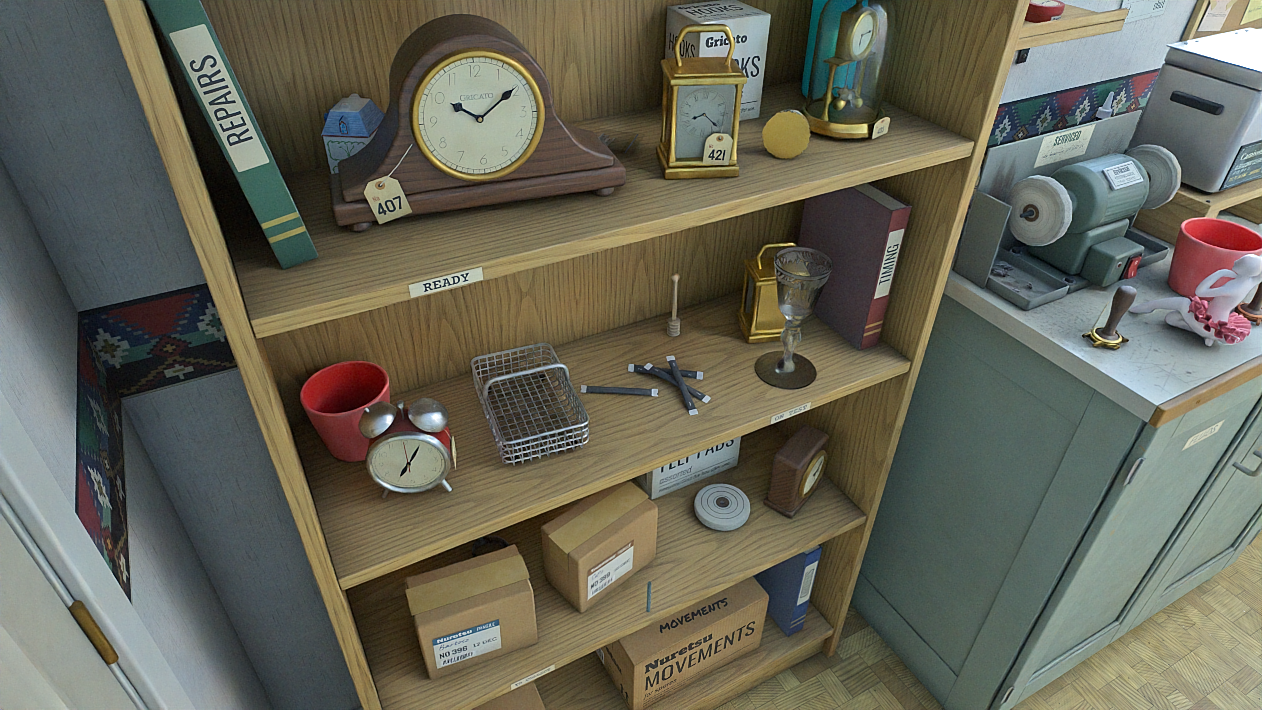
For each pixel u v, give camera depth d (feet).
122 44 1.692
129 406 3.181
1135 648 5.642
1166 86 4.232
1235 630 5.770
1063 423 3.823
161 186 2.802
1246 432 4.163
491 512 3.142
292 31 2.689
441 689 3.764
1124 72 5.202
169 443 3.352
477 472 3.316
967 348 4.205
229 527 3.734
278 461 2.457
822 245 4.058
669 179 2.938
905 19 3.407
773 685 5.382
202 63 1.995
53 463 2.090
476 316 3.696
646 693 4.787
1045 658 4.836
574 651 3.932
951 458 4.562
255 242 2.524
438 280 2.394
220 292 2.083
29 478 1.752
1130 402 3.414
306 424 3.538
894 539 5.244
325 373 3.356
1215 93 4.037
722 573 4.319
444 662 3.749
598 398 3.706
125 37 1.688
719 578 4.292
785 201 2.927
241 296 2.220
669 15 3.271
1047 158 4.012
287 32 2.684
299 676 4.526
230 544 3.790
